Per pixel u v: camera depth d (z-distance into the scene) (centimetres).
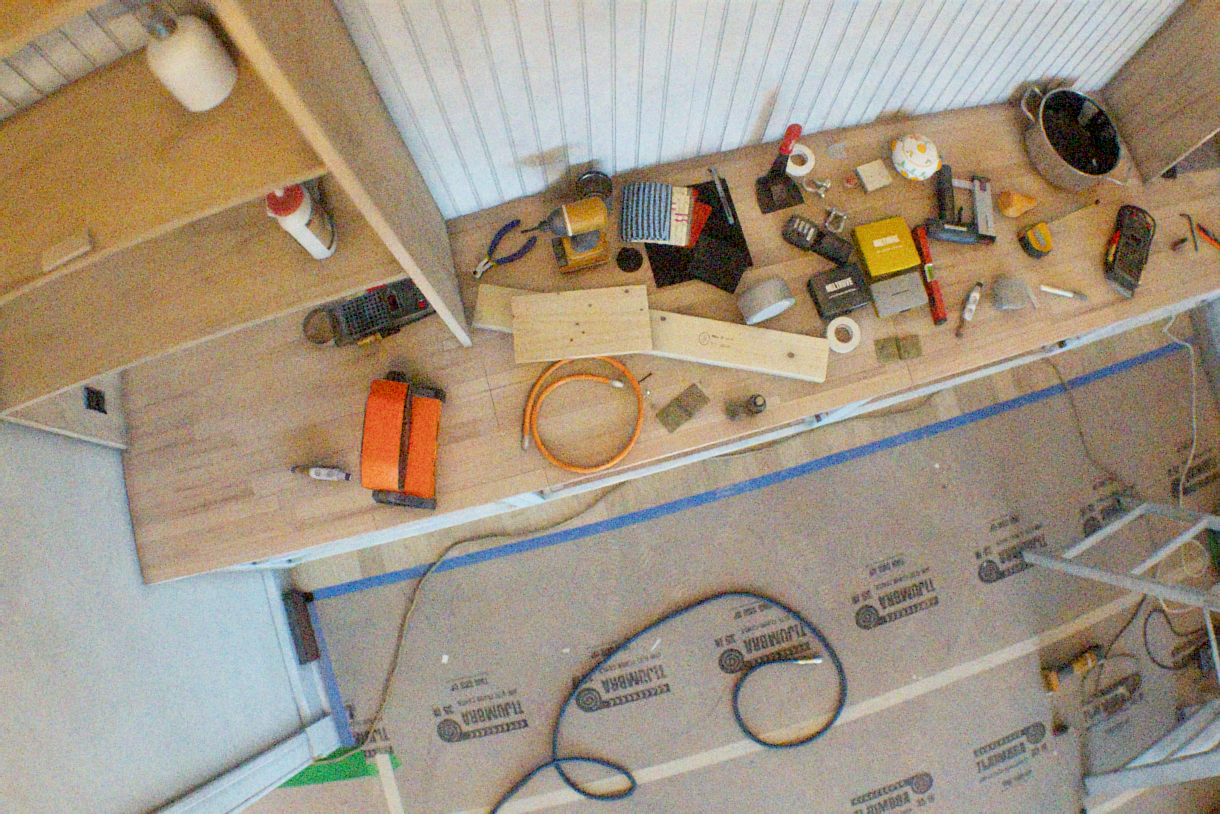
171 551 164.3
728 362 167.8
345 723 244.0
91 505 149.9
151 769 138.7
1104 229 177.9
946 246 176.5
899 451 259.8
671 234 173.5
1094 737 240.5
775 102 161.9
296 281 122.8
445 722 244.6
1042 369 264.7
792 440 260.6
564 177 173.2
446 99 129.9
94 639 136.0
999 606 250.2
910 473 258.5
